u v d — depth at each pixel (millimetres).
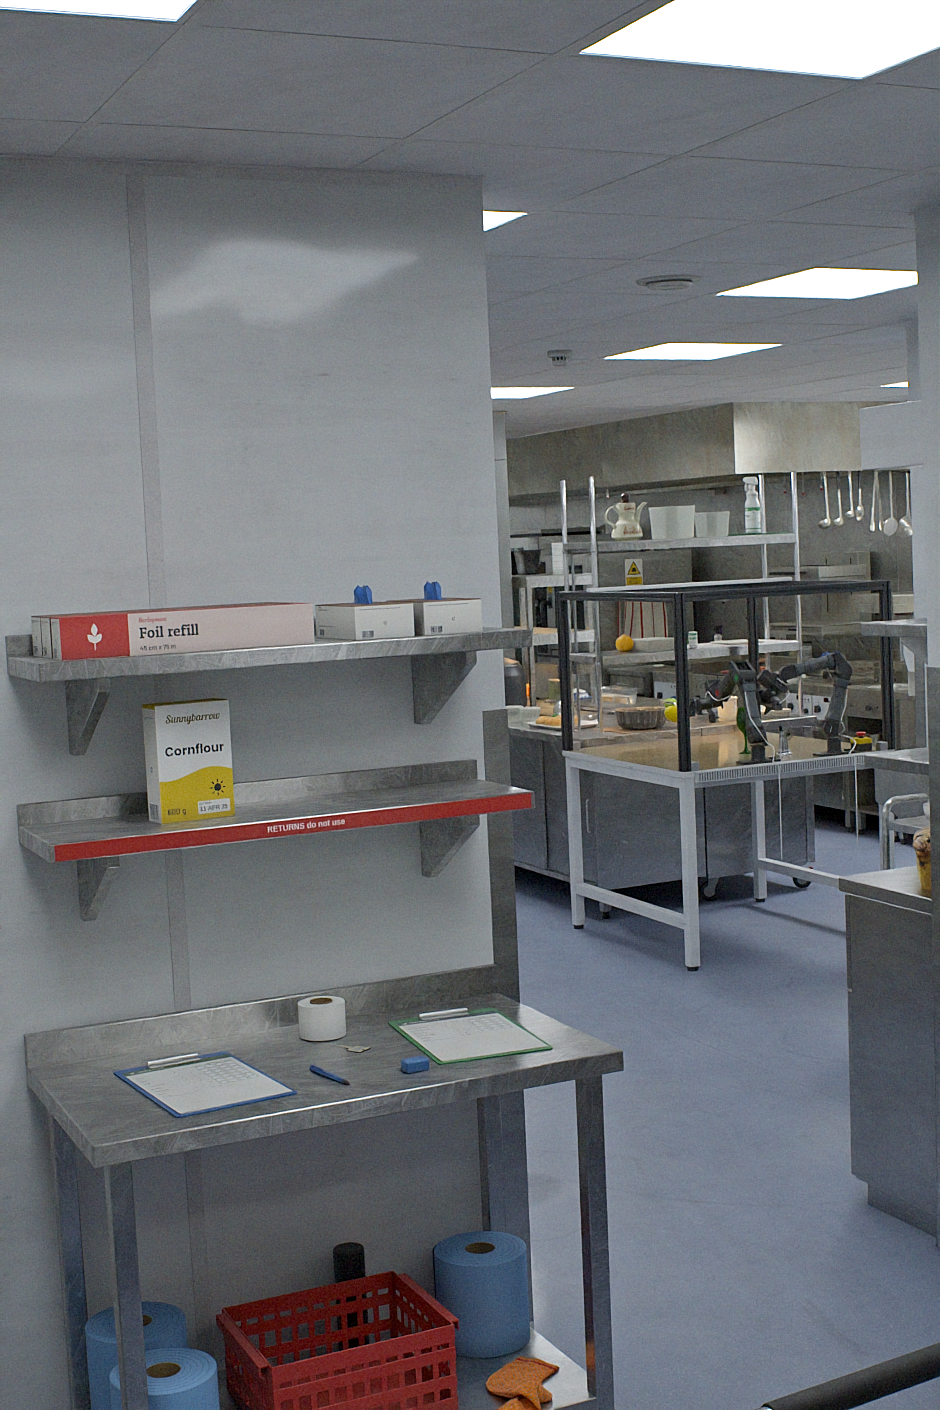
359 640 3376
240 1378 3406
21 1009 3432
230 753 3398
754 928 8463
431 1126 3816
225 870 3590
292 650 3306
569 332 6582
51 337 3383
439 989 3770
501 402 9706
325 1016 3497
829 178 3900
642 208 4171
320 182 3590
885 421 4594
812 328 6795
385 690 3714
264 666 3600
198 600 3535
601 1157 3378
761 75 2987
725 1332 4160
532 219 4255
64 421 3403
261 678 3599
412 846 3760
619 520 8866
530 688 10368
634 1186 5147
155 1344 3305
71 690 3384
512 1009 3684
